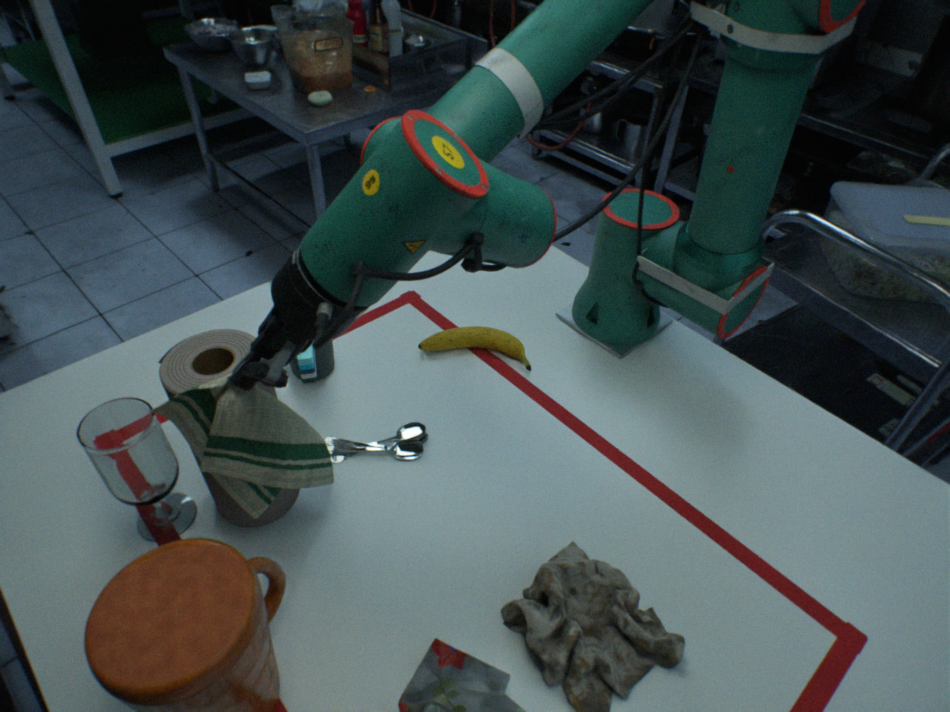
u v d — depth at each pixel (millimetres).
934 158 1515
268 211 2632
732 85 679
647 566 759
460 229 480
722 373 1013
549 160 3106
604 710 636
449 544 767
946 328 1129
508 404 940
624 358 1027
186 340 667
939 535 812
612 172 3047
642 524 802
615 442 897
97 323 2077
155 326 2081
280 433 651
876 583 759
